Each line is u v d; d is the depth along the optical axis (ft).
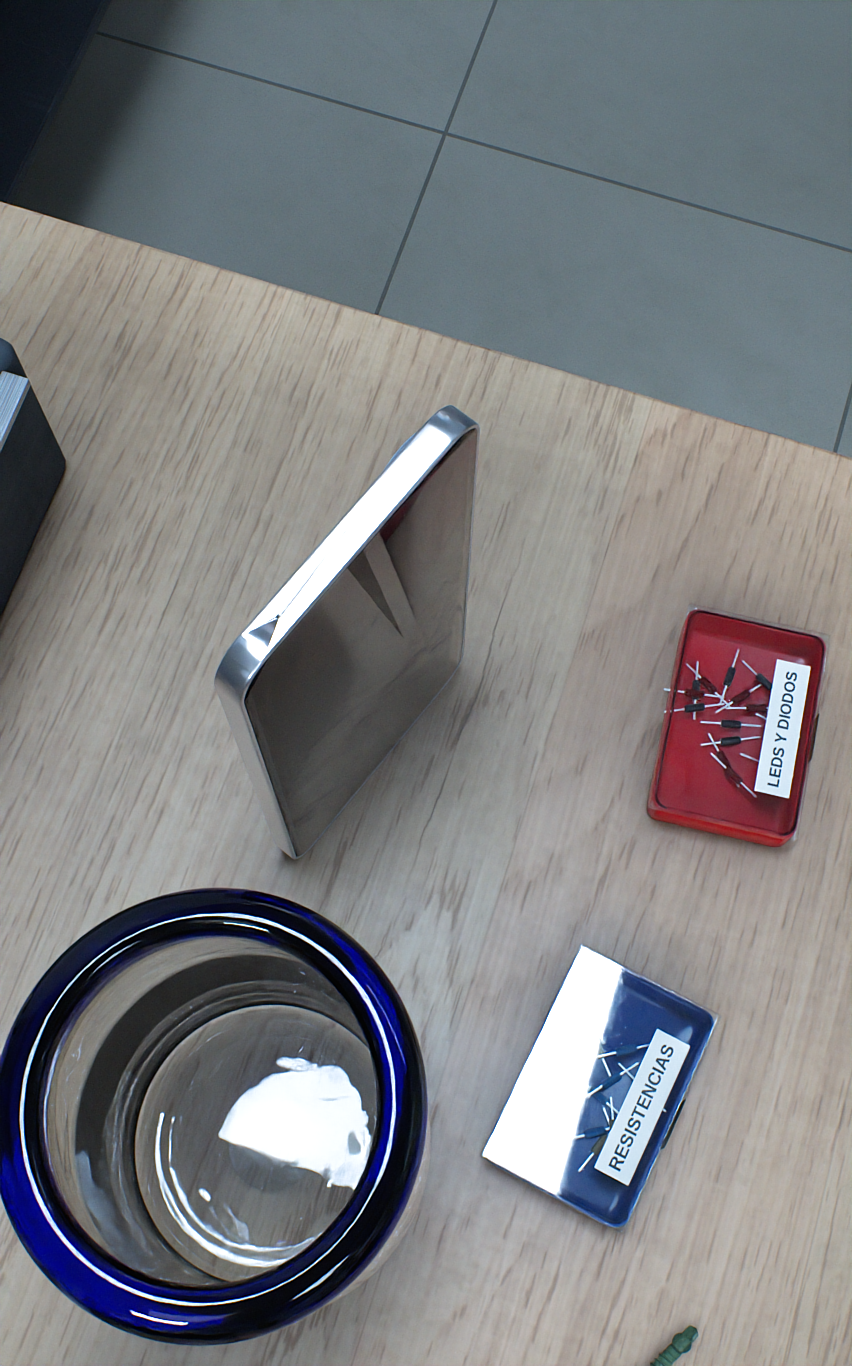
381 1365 1.418
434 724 1.600
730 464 1.693
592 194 4.668
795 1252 1.452
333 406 1.707
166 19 4.836
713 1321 1.433
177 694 1.606
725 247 4.619
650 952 1.534
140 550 1.653
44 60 3.879
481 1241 1.451
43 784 1.576
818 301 4.569
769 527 1.671
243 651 1.056
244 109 4.741
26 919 1.535
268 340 1.731
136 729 1.594
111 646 1.621
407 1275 1.441
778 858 1.563
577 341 4.518
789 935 1.540
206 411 1.703
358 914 1.541
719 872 1.558
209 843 1.560
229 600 1.638
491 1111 1.486
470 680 1.615
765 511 1.677
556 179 4.682
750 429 1.707
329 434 1.697
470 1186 1.466
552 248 4.610
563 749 1.594
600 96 4.773
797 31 4.855
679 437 1.702
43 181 4.655
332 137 4.715
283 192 4.655
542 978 1.525
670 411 1.711
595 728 1.602
